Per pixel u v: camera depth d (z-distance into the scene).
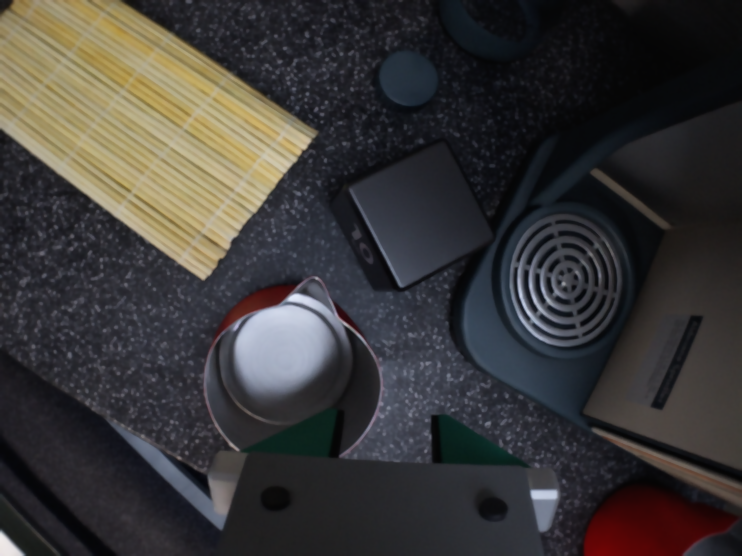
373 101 0.379
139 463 1.206
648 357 0.341
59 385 0.345
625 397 0.342
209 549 1.234
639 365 0.346
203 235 0.352
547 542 0.405
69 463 1.176
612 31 0.412
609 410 0.352
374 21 0.379
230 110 0.354
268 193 0.358
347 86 0.376
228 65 0.362
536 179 0.374
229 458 0.153
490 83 0.394
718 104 0.220
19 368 1.155
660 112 0.254
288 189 0.370
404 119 0.383
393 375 0.383
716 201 0.307
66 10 0.332
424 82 0.368
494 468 0.130
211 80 0.351
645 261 0.390
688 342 0.310
